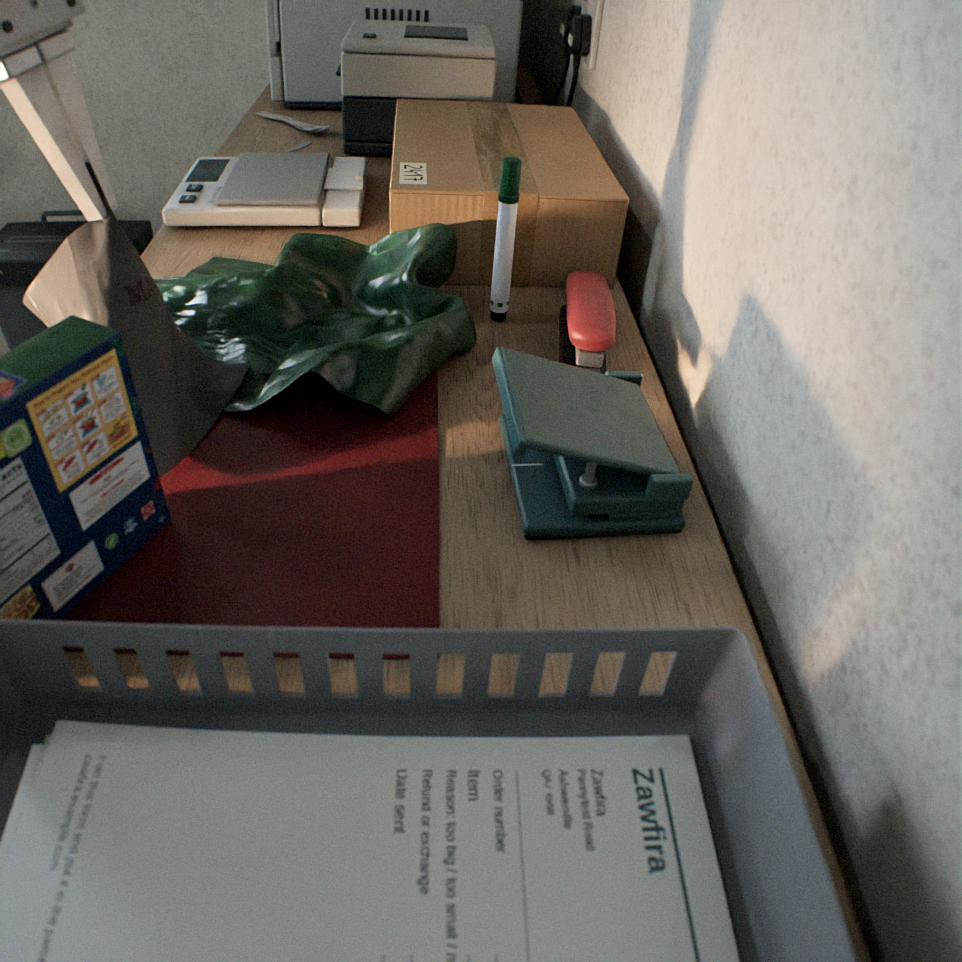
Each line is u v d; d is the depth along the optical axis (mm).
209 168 823
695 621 414
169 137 1518
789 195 418
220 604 397
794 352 415
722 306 521
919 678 297
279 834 299
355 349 520
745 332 482
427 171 663
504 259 605
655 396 577
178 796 307
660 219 662
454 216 647
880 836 316
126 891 274
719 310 526
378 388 515
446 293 590
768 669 392
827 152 374
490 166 684
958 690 272
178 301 605
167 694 334
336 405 537
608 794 324
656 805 321
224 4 1357
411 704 347
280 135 1000
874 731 327
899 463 317
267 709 344
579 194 646
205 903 275
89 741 320
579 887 292
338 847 297
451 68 879
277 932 269
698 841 309
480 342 618
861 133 341
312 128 1023
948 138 278
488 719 354
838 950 232
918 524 302
